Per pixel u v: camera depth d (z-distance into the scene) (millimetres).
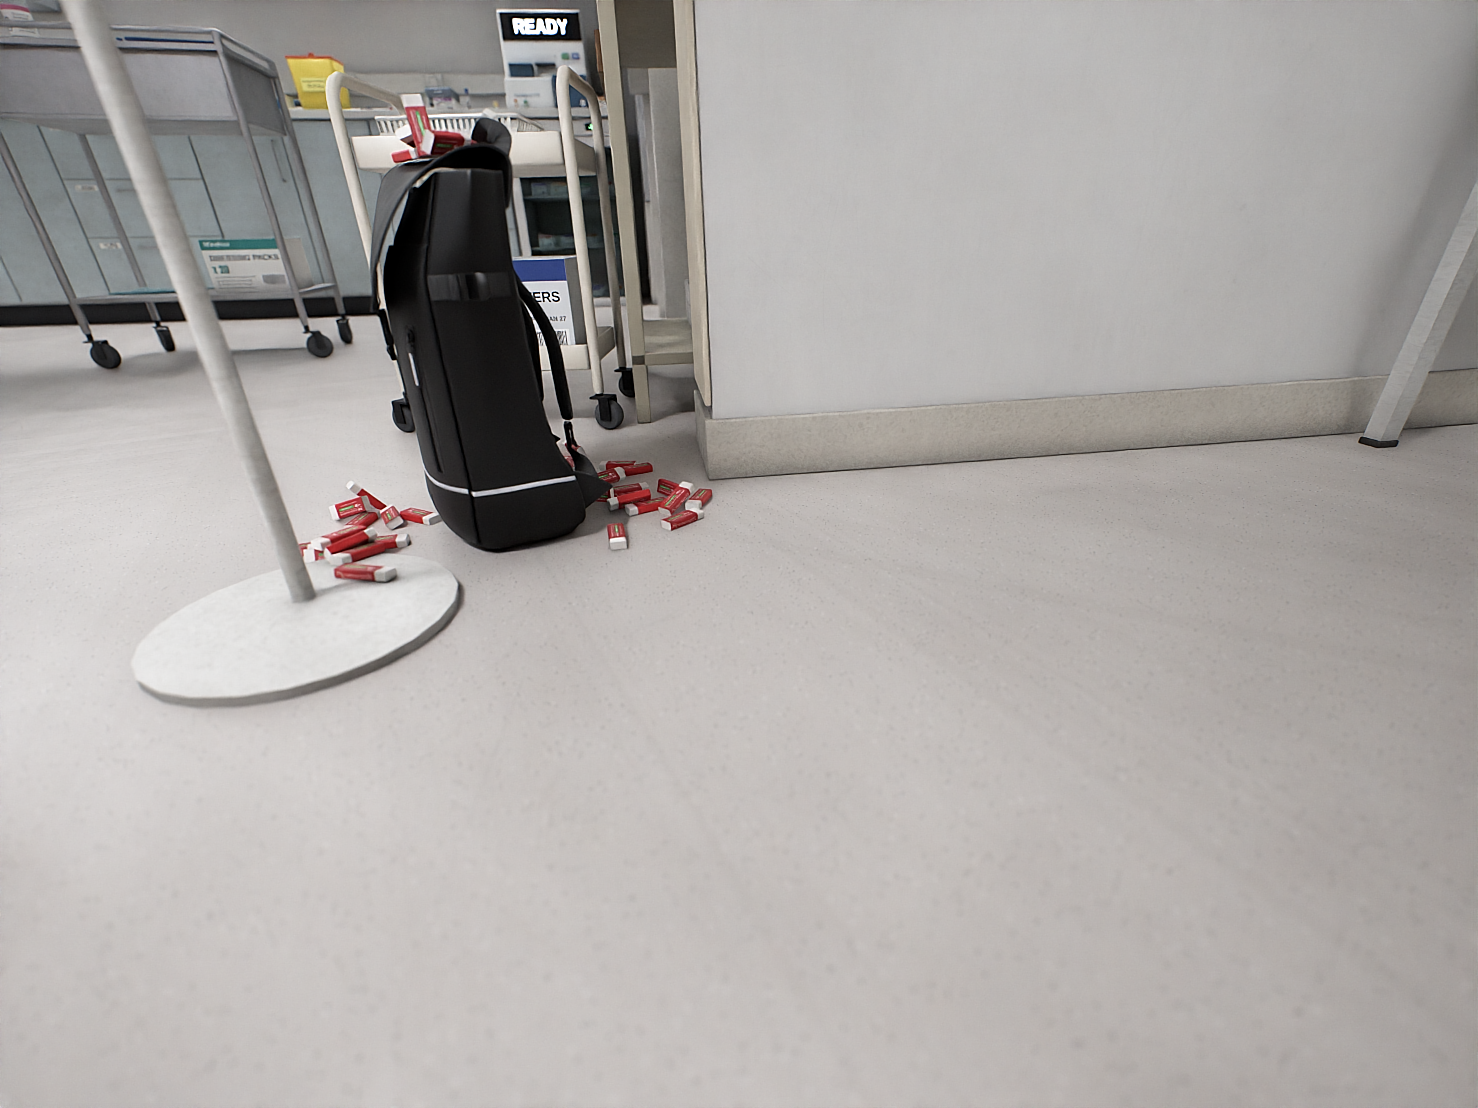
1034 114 968
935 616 721
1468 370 1216
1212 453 1173
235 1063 353
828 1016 362
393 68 3688
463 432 818
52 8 3393
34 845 485
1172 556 830
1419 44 992
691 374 1964
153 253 3420
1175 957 386
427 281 741
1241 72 978
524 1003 373
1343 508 943
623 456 1269
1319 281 1125
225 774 541
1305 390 1193
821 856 452
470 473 841
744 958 391
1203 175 1031
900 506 1003
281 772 541
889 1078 335
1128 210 1039
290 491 1145
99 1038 367
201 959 404
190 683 630
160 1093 342
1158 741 541
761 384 1085
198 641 685
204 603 767
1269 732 548
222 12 3517
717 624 720
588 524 978
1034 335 1105
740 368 1070
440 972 390
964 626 701
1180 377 1168
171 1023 372
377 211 879
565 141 1218
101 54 521
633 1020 363
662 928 409
